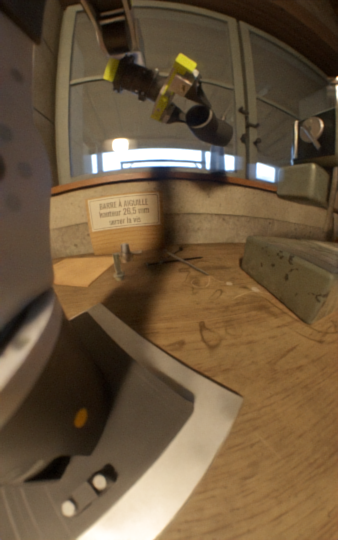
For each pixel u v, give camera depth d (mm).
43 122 261
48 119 279
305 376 84
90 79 242
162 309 184
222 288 225
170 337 143
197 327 155
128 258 333
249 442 54
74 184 349
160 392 73
